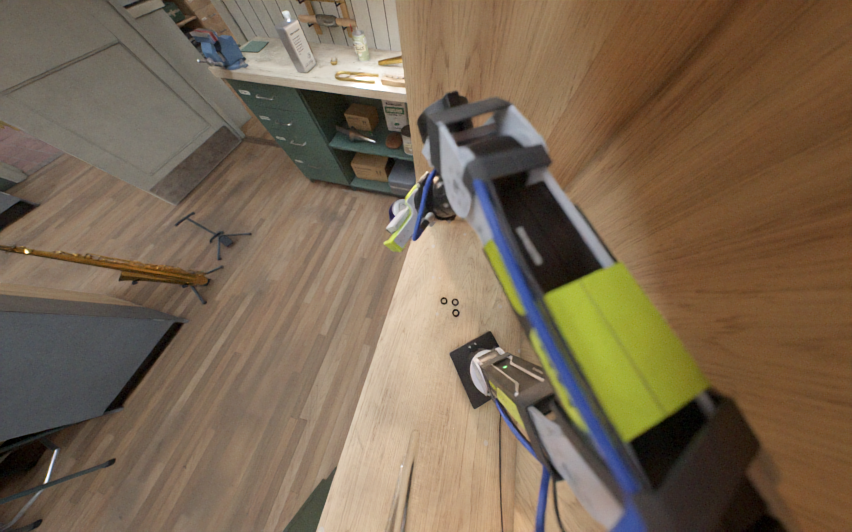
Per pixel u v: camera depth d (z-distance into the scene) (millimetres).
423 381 493
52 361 860
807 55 151
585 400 79
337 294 1392
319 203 1755
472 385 476
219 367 1198
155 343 1169
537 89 312
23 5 1032
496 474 419
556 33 254
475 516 393
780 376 133
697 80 227
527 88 314
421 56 310
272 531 907
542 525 137
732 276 165
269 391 1142
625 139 317
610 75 277
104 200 1787
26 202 1718
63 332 871
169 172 1661
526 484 376
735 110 187
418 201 253
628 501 75
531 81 305
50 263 1513
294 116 1200
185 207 1745
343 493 408
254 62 1045
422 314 565
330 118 1318
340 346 1245
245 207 1741
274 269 1479
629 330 101
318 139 1322
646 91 283
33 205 1762
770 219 152
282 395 1134
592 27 243
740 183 173
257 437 1053
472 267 628
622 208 293
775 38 171
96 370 980
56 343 860
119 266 1024
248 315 1332
